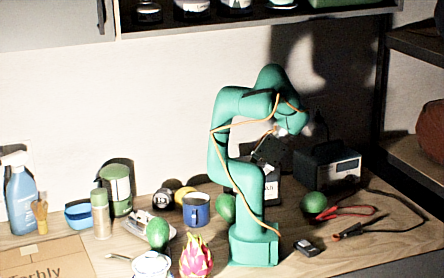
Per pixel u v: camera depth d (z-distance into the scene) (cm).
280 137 187.9
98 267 175.4
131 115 203.7
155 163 213.1
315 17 187.0
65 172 202.4
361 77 231.6
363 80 232.4
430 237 187.2
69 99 194.3
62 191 204.3
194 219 189.2
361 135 241.3
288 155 232.1
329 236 188.4
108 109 200.1
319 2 188.3
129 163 209.5
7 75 185.0
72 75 191.9
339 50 223.9
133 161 209.8
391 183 255.8
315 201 194.3
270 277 169.6
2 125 189.6
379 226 193.4
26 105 190.1
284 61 217.3
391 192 214.0
